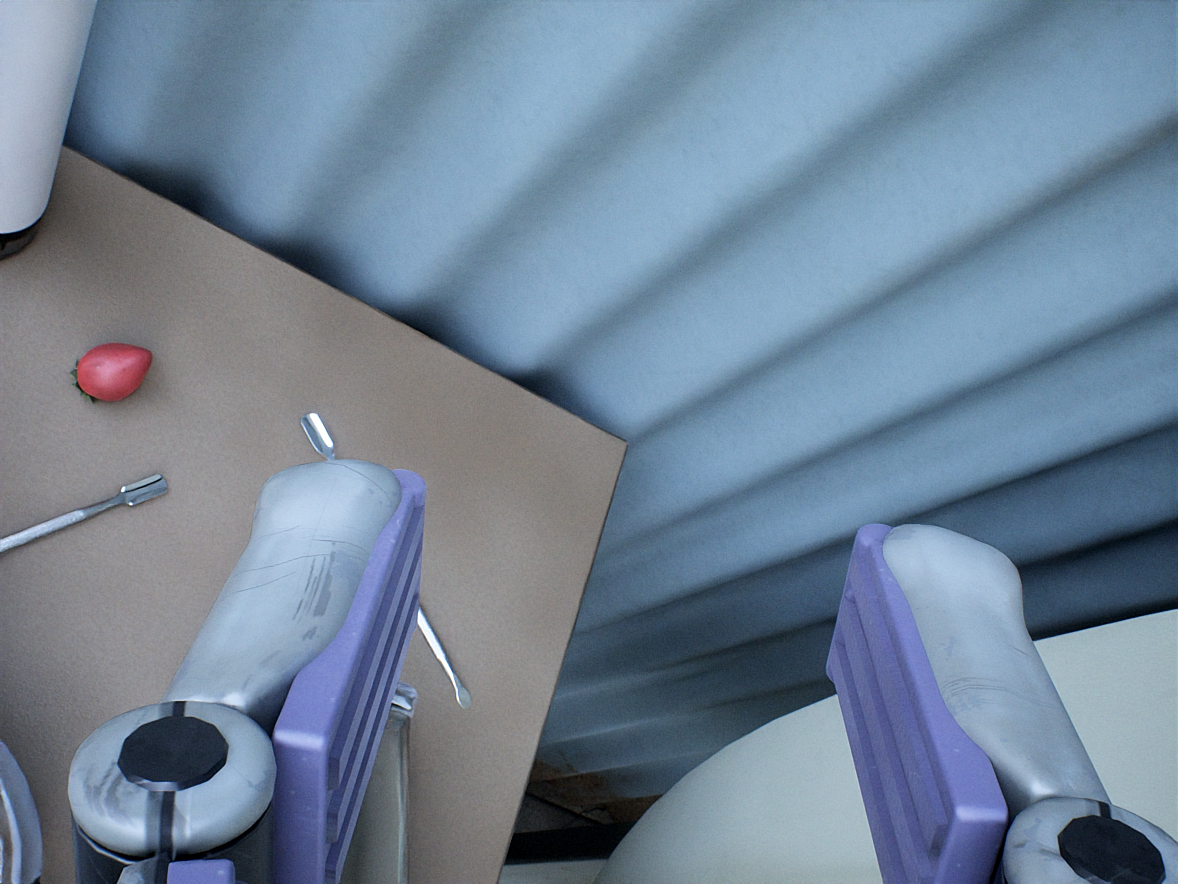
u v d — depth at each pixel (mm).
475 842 561
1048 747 93
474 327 652
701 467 698
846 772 577
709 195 499
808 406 621
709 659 974
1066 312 501
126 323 552
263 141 564
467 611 588
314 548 104
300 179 561
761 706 1025
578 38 455
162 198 574
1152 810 429
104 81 559
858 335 575
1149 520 609
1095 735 466
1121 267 476
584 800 1399
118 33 530
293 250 627
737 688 970
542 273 594
